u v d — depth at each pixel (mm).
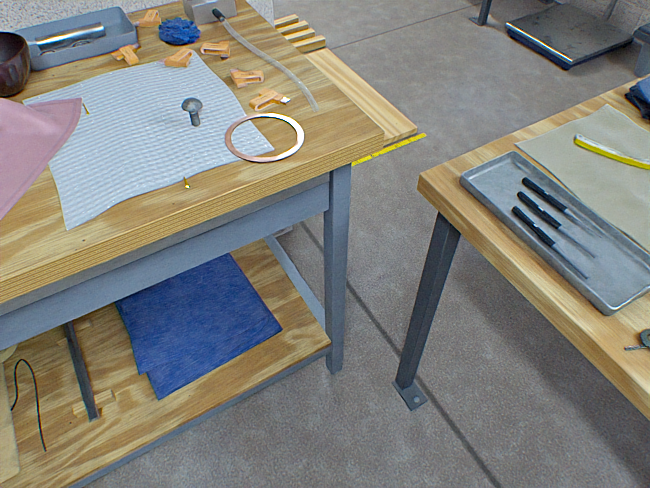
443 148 2115
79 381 1169
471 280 1667
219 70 866
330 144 734
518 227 710
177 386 1186
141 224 631
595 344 612
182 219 659
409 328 1183
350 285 1655
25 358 1246
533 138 866
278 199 747
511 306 1600
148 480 1263
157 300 1328
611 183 791
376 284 1657
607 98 947
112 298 742
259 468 1282
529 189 781
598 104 934
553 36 2581
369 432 1341
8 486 1054
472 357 1484
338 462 1291
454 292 1636
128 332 1281
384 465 1286
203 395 1183
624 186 786
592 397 1404
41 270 596
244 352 1256
